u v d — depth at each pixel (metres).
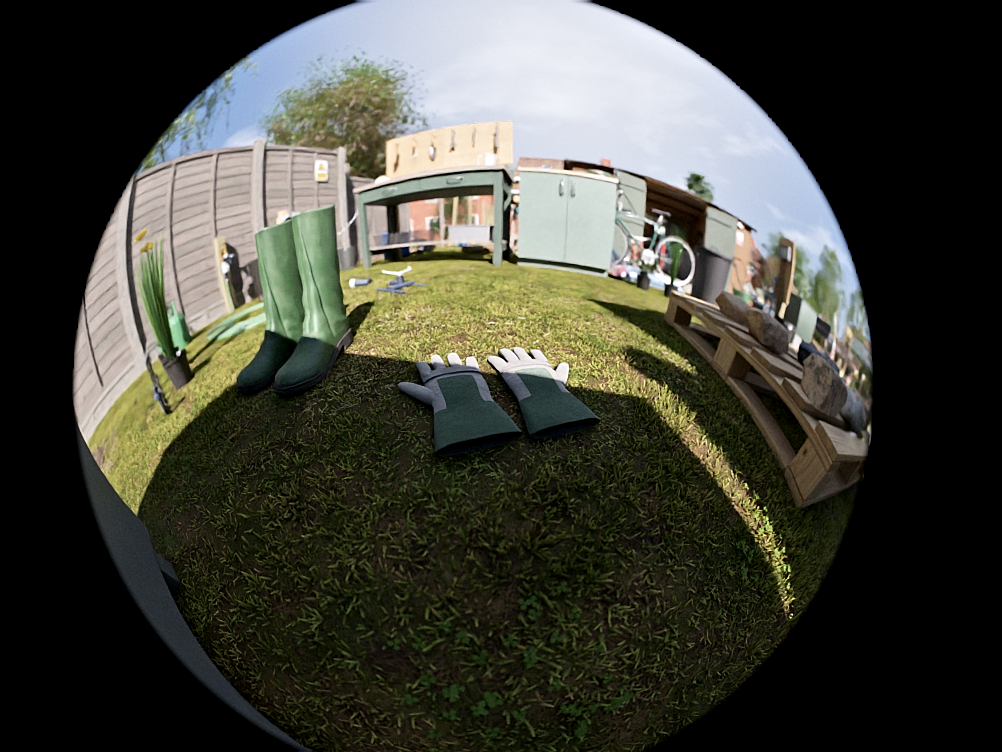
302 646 0.097
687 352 0.602
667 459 0.274
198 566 0.107
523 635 0.135
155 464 0.190
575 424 0.353
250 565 0.148
